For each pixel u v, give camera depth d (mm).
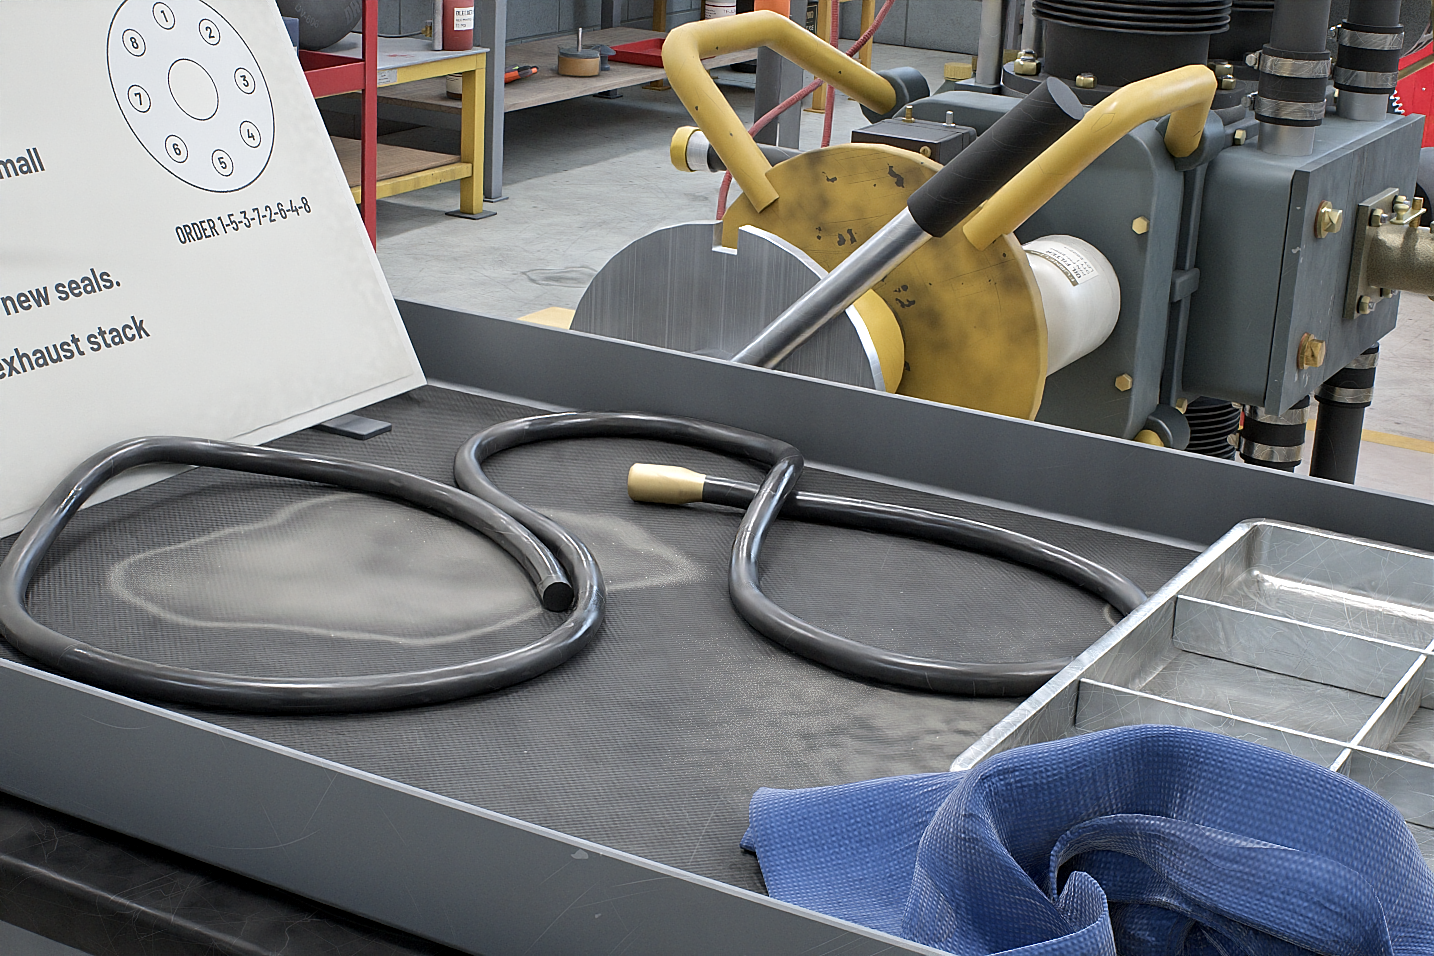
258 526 1091
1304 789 700
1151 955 722
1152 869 726
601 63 6624
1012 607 1042
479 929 740
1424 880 712
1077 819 726
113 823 809
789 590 1048
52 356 1083
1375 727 878
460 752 873
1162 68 1913
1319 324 1898
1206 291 1847
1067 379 1803
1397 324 5233
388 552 1068
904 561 1091
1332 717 934
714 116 1633
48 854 802
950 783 790
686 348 1461
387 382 1264
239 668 936
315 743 874
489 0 5823
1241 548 1063
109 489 1090
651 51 7004
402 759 865
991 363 1582
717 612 1019
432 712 906
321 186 1265
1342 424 2180
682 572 1063
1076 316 1677
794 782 864
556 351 1279
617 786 853
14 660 932
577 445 1231
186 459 1118
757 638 993
